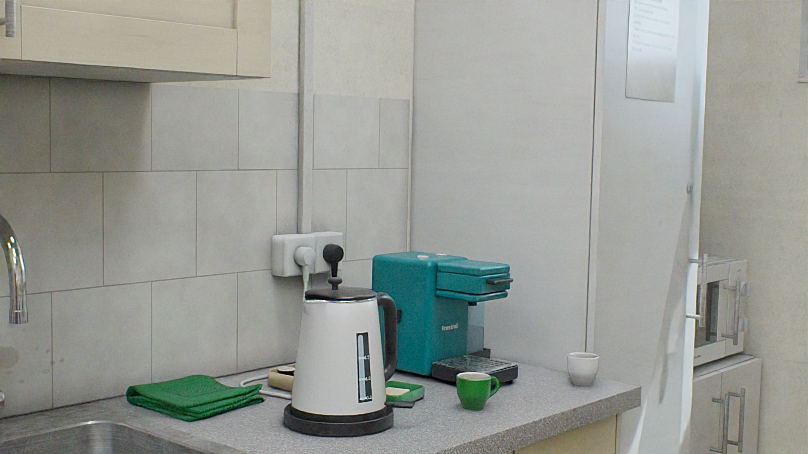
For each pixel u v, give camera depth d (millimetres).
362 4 2303
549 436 1841
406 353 2107
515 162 2263
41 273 1774
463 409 1867
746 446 2892
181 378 1931
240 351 2109
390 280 2125
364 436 1686
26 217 1746
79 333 1836
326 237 2205
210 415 1785
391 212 2412
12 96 1712
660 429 2403
